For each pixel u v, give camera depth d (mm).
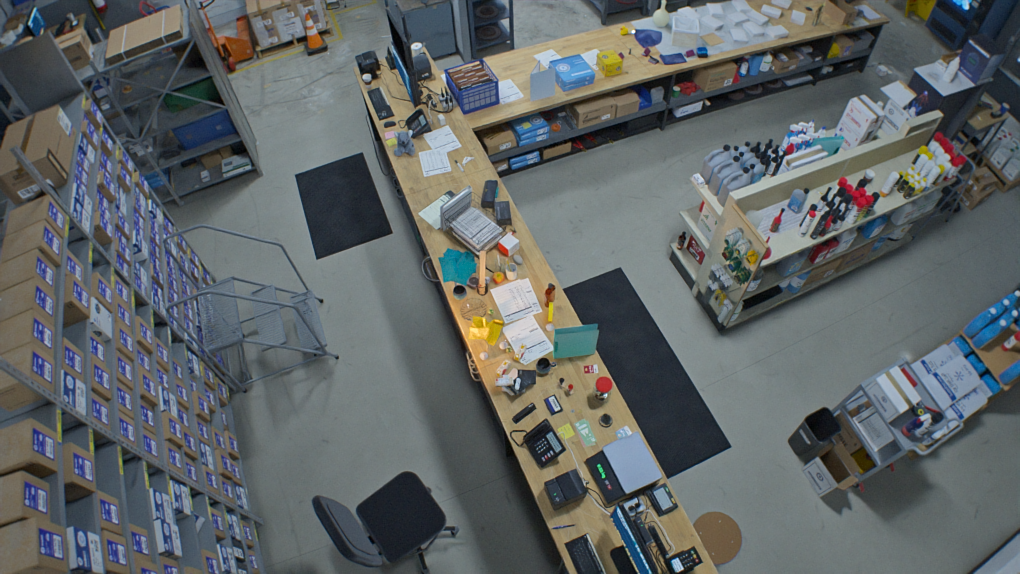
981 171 5343
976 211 5484
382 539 3421
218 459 3689
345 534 2941
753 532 3895
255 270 5279
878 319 4811
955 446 4126
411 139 4725
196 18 4718
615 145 6042
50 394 2075
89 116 3320
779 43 5764
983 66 4275
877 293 4960
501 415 3465
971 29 6633
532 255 4106
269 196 5790
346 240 5430
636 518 2757
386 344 4824
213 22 7786
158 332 3629
